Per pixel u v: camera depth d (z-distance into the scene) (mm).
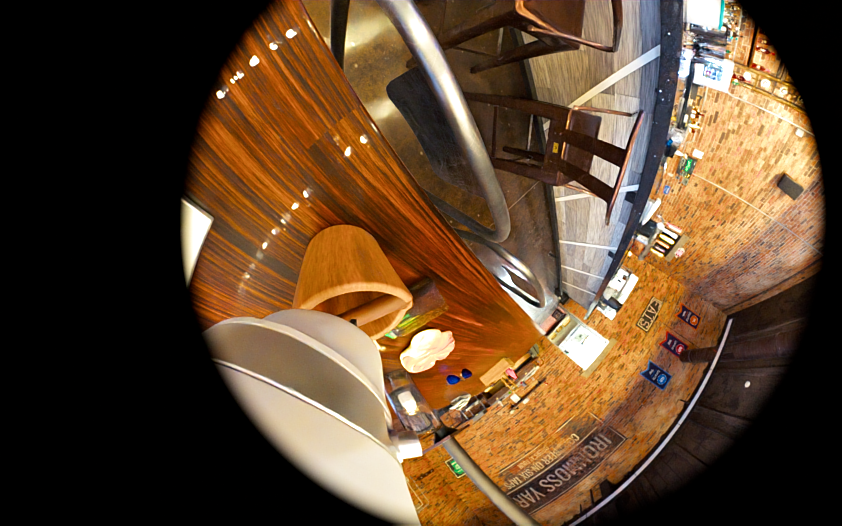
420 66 124
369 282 121
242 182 84
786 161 1048
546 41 489
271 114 84
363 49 557
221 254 77
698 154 2515
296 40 67
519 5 303
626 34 562
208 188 55
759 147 1399
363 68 612
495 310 582
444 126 208
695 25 903
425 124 233
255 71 54
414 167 1082
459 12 707
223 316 78
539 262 3038
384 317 192
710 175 2521
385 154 189
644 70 643
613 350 4631
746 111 1314
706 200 2880
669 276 5259
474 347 638
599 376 4292
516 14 324
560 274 3462
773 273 1845
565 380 4528
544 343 5431
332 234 158
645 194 950
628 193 1323
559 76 1042
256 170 92
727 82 1072
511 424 4004
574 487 2194
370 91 698
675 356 3740
